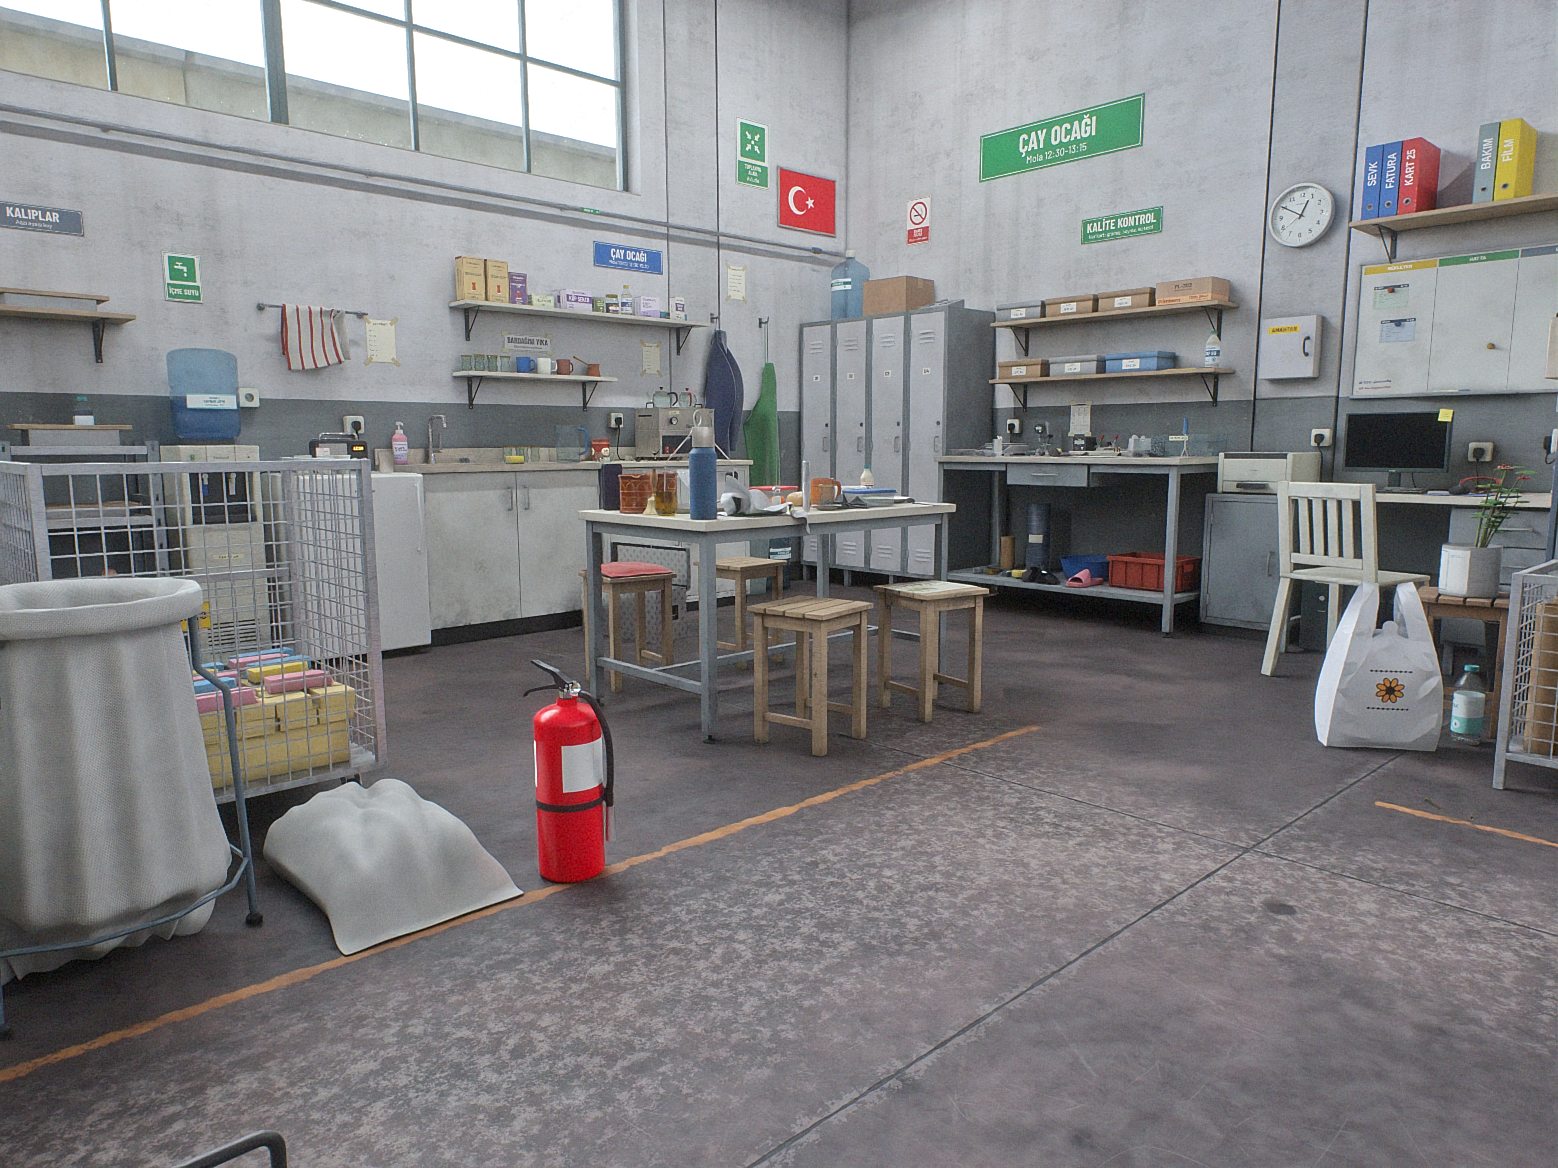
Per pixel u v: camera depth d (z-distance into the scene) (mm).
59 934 1913
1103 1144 1478
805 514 3563
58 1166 1447
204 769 2057
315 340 4945
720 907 2227
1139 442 5640
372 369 5229
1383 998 1863
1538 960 2000
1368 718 3323
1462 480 4612
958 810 2804
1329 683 3383
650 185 6253
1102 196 5979
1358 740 3354
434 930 2129
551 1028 1772
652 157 6244
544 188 5778
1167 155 5681
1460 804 2846
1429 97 4775
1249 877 2374
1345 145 5043
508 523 5238
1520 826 2686
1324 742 3401
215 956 2028
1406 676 3273
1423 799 2886
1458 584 3517
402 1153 1465
